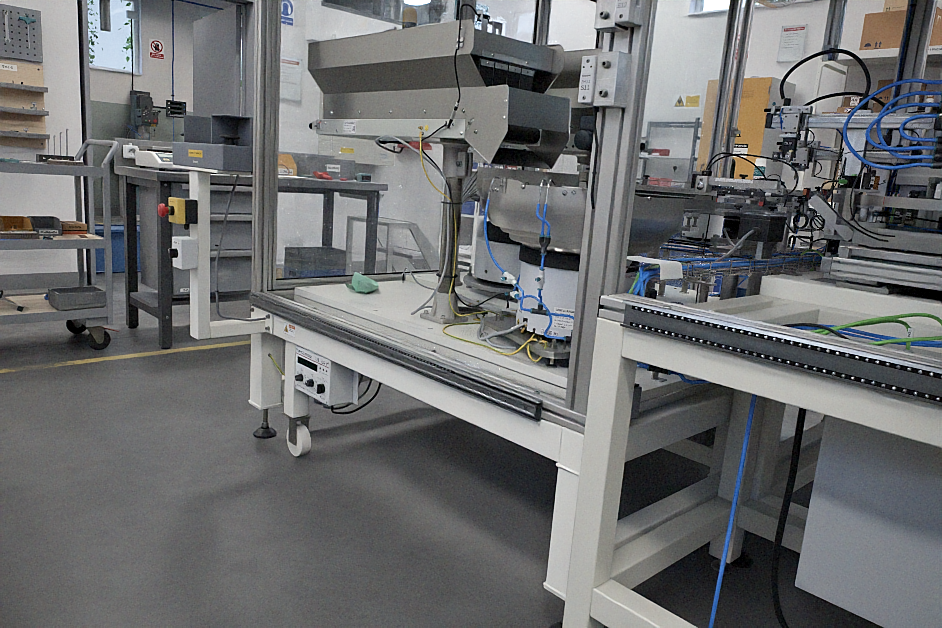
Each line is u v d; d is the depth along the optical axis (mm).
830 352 966
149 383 2894
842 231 1612
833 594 1275
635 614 1260
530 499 2115
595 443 1293
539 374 1622
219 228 3458
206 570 1632
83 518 1817
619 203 1259
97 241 3162
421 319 2056
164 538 1752
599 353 1269
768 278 1696
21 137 4334
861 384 941
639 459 2486
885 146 1478
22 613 1436
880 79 5871
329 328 1980
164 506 1909
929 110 1654
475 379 1574
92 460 2153
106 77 9224
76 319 3319
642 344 1202
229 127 1978
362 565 1700
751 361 1063
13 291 4423
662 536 1543
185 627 1432
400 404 2870
